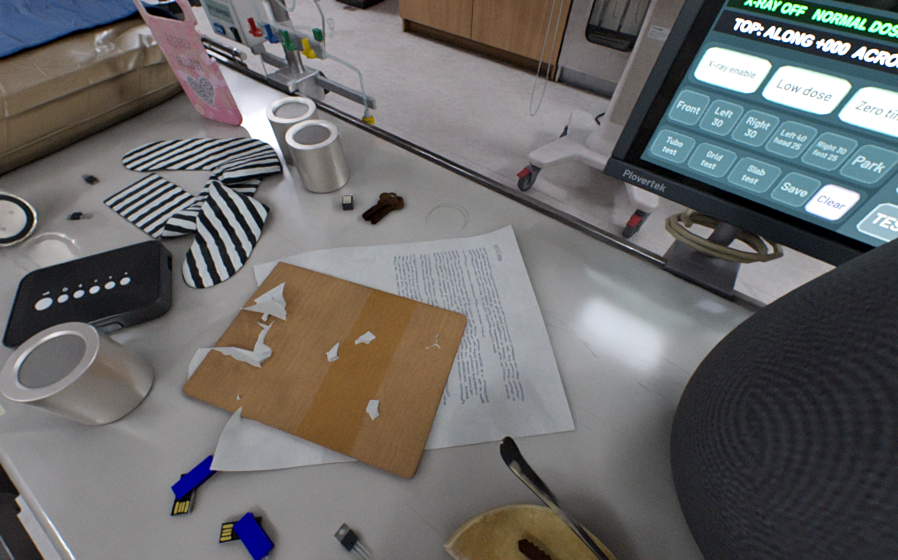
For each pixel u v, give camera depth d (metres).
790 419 0.152
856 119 0.294
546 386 0.315
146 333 0.341
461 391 0.312
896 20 0.262
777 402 0.160
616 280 0.383
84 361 0.258
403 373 0.317
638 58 1.258
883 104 0.283
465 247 0.406
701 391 0.216
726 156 0.351
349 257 0.395
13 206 0.388
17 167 0.472
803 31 0.288
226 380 0.312
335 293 0.364
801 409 0.149
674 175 0.384
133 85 0.520
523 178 1.583
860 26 0.272
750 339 0.195
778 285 1.368
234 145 0.506
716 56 0.322
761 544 0.162
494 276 0.383
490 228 0.424
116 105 0.514
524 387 0.315
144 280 0.352
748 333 0.201
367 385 0.311
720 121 0.341
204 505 0.263
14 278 0.376
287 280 0.373
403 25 2.597
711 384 0.208
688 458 0.213
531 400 0.309
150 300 0.339
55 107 0.468
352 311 0.352
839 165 0.313
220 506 0.263
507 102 2.094
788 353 0.164
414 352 0.329
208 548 0.249
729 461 0.179
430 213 0.437
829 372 0.143
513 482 0.274
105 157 0.492
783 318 0.181
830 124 0.304
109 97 0.506
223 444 0.279
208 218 0.403
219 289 0.371
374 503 0.265
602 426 0.298
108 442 0.286
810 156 0.319
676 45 0.332
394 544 0.251
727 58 0.318
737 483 0.173
